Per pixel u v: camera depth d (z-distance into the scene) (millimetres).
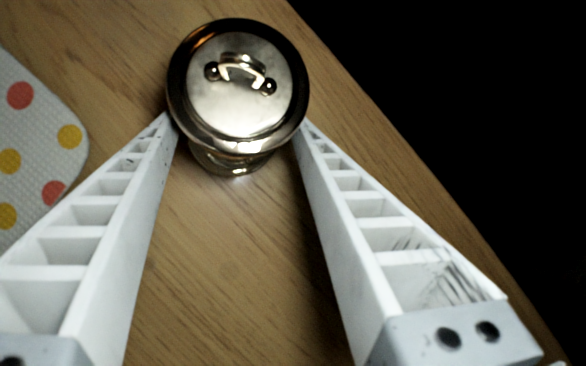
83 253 65
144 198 85
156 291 197
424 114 1126
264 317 211
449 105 1151
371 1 1100
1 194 164
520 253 1202
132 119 198
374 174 232
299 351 215
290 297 215
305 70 120
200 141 111
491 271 251
